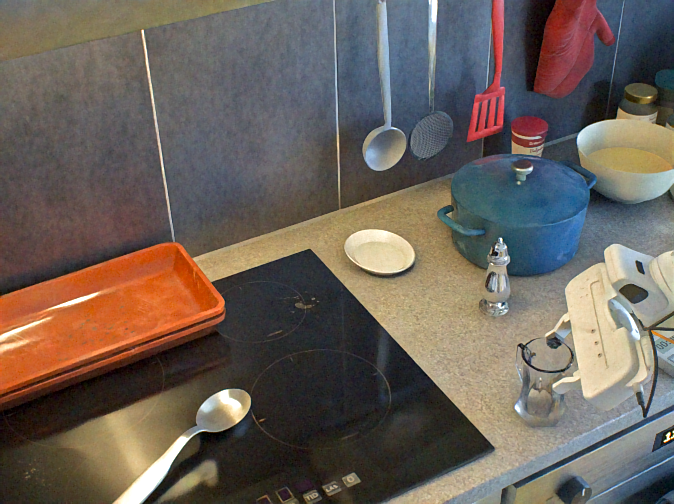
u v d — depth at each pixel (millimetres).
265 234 1618
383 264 1540
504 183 1514
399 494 1162
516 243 1466
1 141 1305
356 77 1545
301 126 1541
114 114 1368
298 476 1186
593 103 1856
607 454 1300
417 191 1725
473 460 1205
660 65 1896
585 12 1669
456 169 1764
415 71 1599
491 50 1657
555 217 1458
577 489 1270
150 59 1352
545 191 1497
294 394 1303
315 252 1580
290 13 1425
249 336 1403
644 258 1128
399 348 1374
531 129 1696
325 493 1163
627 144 1740
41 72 1284
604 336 1154
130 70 1346
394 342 1384
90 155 1382
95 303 1448
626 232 1605
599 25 1702
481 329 1412
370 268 1532
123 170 1422
